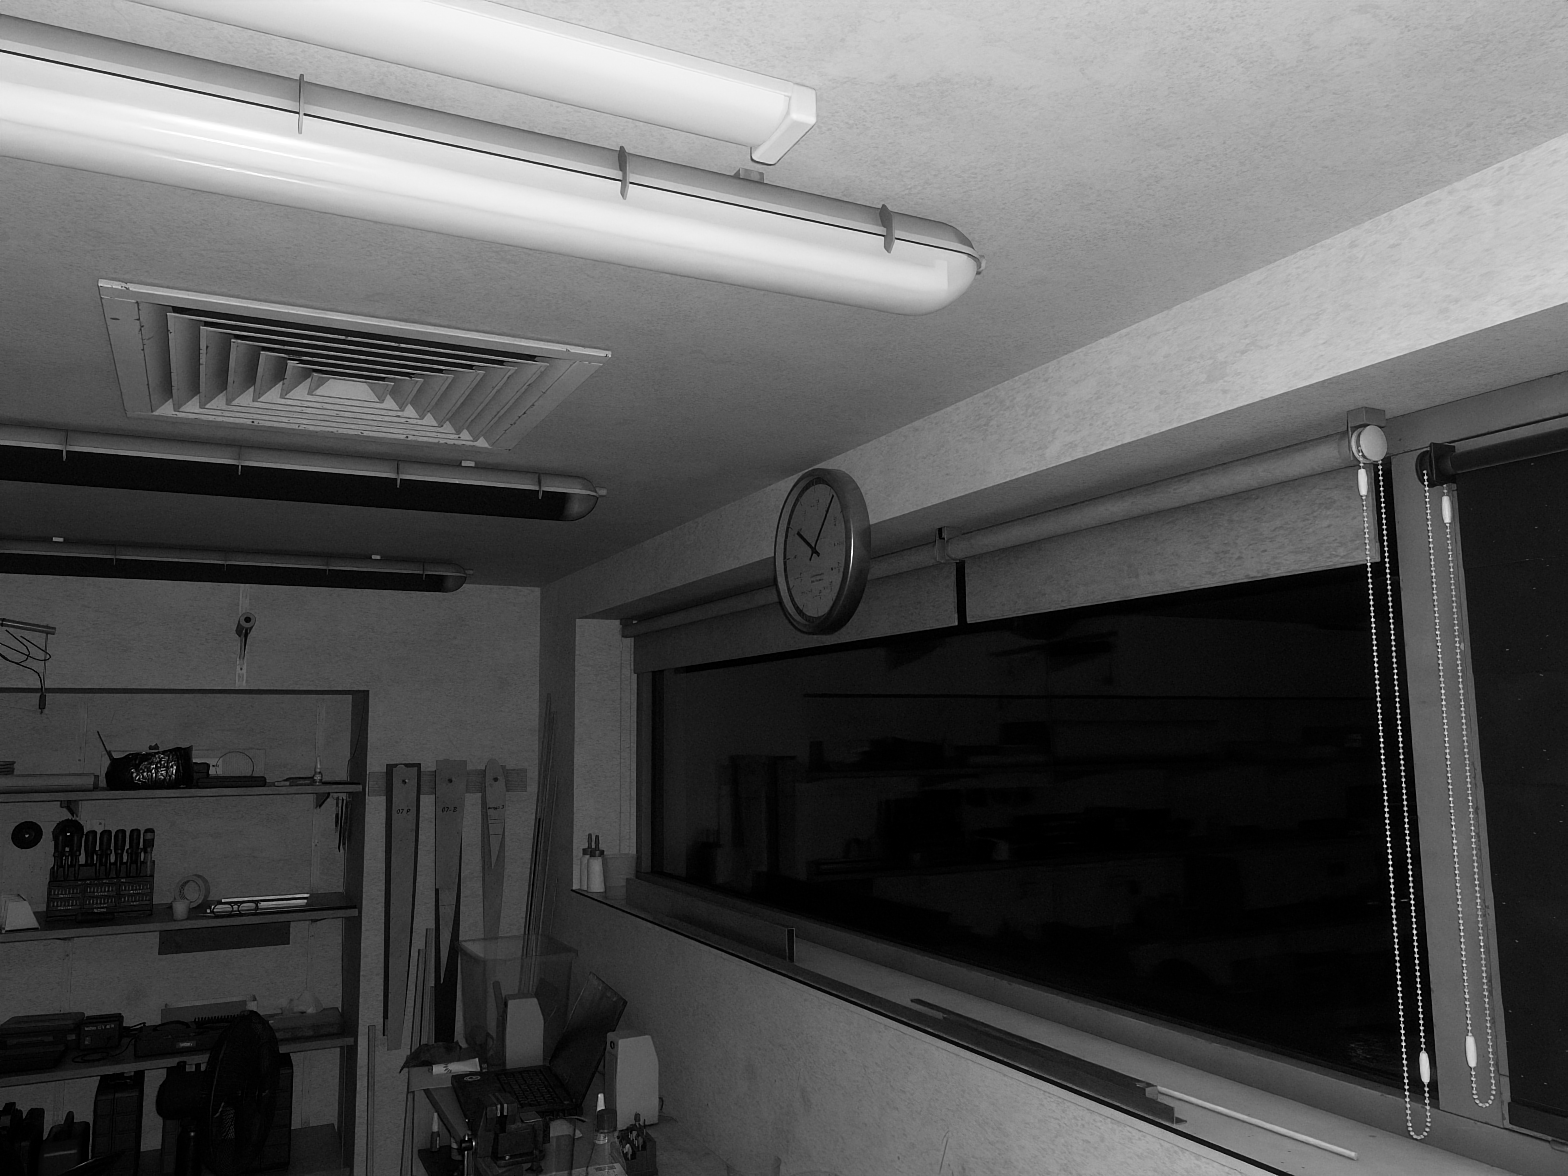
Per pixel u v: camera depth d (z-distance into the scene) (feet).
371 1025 11.639
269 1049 10.122
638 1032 8.357
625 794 11.688
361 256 4.005
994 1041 5.367
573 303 4.460
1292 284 4.063
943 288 3.652
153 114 2.664
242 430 6.243
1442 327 3.559
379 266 4.092
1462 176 3.505
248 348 4.944
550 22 2.676
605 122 3.147
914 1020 5.963
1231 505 4.930
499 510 7.035
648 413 5.994
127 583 11.162
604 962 10.393
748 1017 7.701
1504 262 3.396
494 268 4.119
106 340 4.819
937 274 3.615
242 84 2.760
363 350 4.856
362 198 2.944
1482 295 3.451
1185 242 3.959
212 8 2.483
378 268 4.109
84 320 4.587
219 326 4.649
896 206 3.666
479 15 2.607
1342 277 3.883
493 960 12.128
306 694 13.064
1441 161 3.411
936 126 3.185
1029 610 6.103
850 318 4.651
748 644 9.213
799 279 3.496
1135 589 5.416
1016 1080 5.208
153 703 12.500
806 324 4.715
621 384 5.494
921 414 6.065
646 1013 9.396
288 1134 11.371
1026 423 5.354
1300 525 4.615
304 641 11.803
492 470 7.013
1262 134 3.245
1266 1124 4.314
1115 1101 4.656
